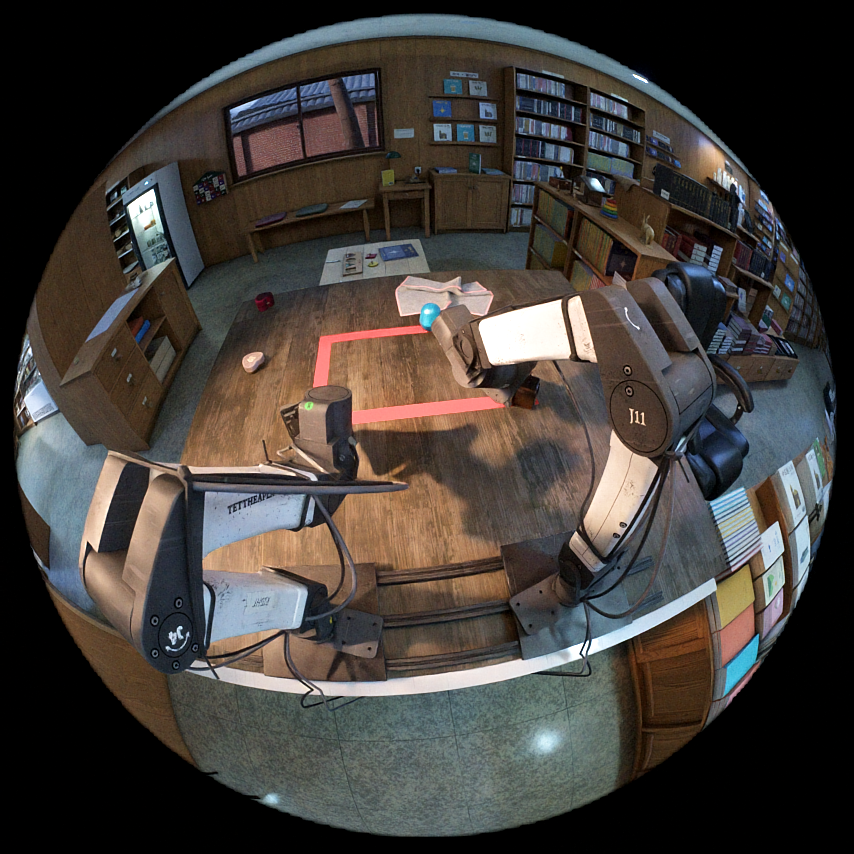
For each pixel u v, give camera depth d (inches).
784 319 95.21
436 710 38.67
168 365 82.71
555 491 24.29
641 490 9.98
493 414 28.89
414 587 20.46
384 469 25.92
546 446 26.76
